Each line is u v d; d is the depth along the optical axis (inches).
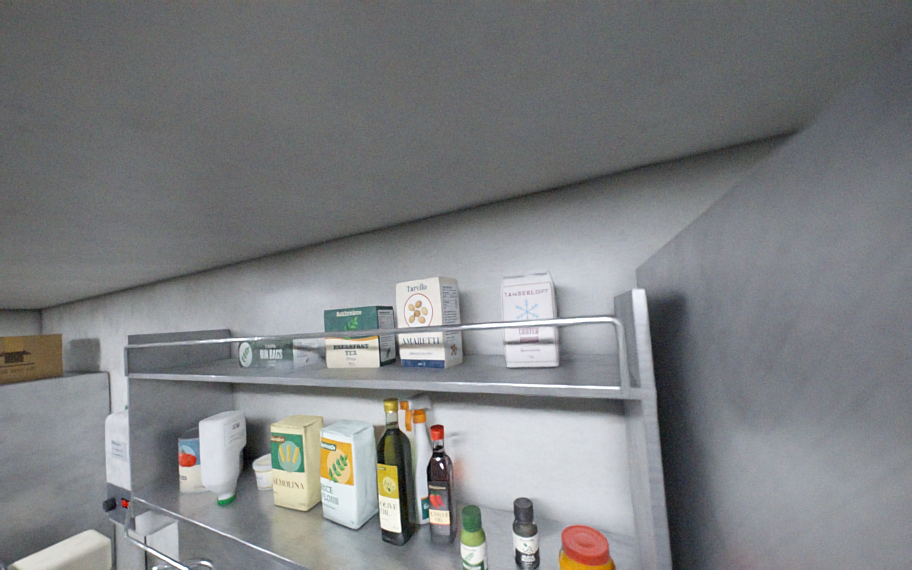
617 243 22.85
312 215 26.83
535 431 25.43
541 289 19.04
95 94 12.07
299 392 37.62
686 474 13.23
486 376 17.78
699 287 9.75
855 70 13.80
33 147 15.00
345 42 10.62
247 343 30.35
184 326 49.06
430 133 16.19
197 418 39.39
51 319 75.73
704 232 8.96
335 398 35.06
